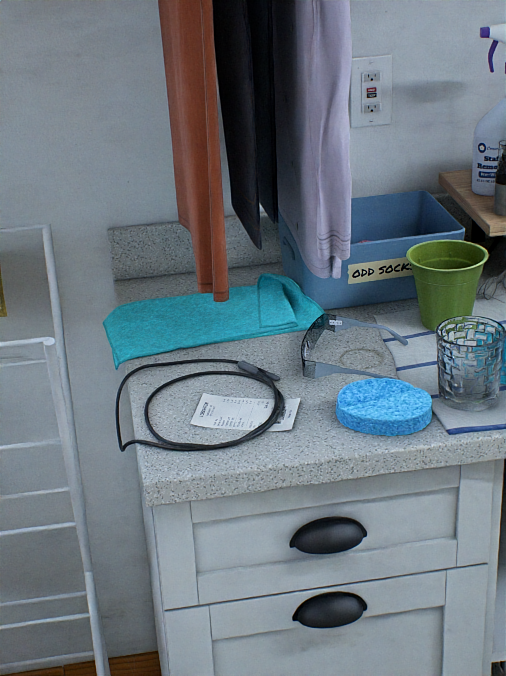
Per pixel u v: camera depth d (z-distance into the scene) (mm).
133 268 1927
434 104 1911
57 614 2251
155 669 2342
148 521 1739
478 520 1544
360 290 1787
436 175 1969
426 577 1574
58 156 1846
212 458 1440
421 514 1534
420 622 1619
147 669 2338
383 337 1704
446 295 1667
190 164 1439
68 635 2278
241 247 1943
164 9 1591
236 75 1490
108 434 2089
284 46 1563
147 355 1688
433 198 1901
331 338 1712
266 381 1596
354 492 1490
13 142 1824
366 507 1514
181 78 1402
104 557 2209
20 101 1797
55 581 2215
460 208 1977
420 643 1637
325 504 1492
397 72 1876
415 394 1503
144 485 1402
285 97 1582
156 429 1507
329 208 1421
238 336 1722
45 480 2111
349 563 1541
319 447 1450
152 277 1940
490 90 1916
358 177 1947
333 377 1607
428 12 1841
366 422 1466
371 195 1965
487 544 1565
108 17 1763
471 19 1857
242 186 1560
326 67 1336
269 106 1519
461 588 1593
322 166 1392
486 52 1886
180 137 1650
